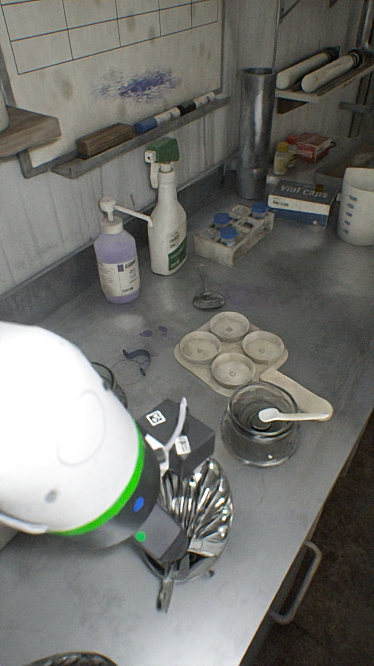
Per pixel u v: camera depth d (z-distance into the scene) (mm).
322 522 1454
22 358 227
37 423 219
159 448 382
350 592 1301
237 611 486
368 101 1781
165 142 803
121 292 863
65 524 287
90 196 853
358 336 801
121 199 927
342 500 1508
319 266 966
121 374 747
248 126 1082
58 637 472
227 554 530
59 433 231
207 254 992
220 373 736
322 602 1284
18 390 217
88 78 729
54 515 272
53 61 667
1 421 214
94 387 264
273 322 835
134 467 311
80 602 496
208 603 492
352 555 1376
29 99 659
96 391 265
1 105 455
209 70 975
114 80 774
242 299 888
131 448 307
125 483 303
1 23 586
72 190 811
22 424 216
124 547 539
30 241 779
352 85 1766
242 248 1020
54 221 805
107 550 536
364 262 973
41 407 220
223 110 1107
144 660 455
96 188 858
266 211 1062
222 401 700
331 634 1226
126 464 299
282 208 1100
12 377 220
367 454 1635
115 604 494
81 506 277
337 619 1251
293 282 926
